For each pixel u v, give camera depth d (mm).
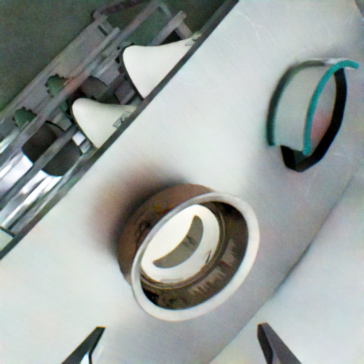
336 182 490
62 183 765
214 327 400
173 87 371
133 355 352
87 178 334
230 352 412
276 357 108
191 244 375
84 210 332
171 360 374
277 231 438
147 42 1512
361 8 855
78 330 326
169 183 369
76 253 328
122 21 1468
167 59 593
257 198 420
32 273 310
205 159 387
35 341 306
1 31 1280
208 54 388
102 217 340
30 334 305
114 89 815
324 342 332
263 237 427
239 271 334
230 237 366
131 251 306
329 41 476
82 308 329
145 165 358
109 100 968
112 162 344
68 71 1374
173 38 1560
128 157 351
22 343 300
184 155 376
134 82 793
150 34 1517
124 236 320
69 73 1249
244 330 433
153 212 318
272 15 428
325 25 472
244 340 417
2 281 297
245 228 341
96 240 337
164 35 865
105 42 1292
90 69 793
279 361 103
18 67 1305
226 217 370
